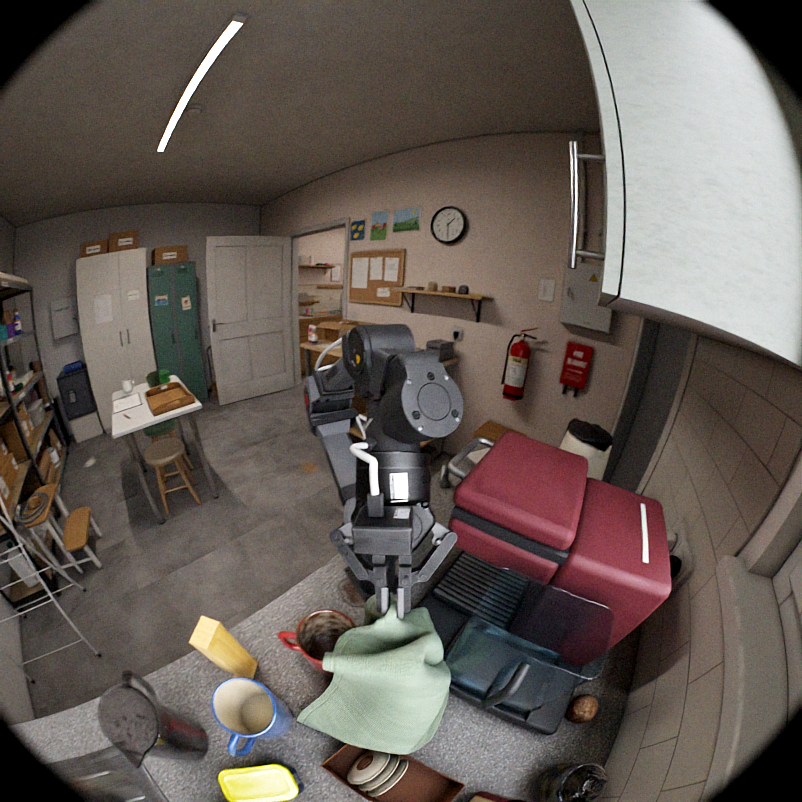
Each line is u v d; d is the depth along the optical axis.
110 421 2.235
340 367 0.372
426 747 0.190
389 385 0.253
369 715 0.177
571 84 0.668
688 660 0.131
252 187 2.567
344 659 0.183
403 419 0.220
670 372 0.902
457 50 0.638
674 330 0.905
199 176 1.899
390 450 0.265
